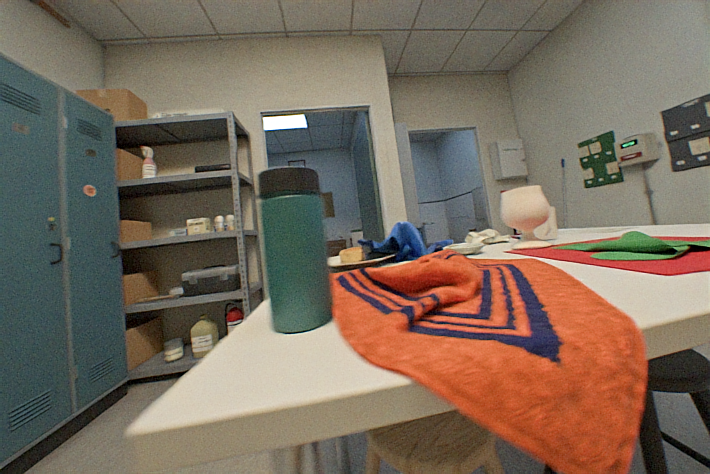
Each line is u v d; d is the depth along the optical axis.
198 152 1.877
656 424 0.429
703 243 0.323
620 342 0.139
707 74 1.378
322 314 0.226
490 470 0.404
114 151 1.409
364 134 2.271
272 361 0.168
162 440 0.113
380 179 2.028
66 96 1.155
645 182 1.726
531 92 2.630
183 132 1.739
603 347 0.137
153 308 1.428
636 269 0.262
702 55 1.387
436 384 0.125
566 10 2.071
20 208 0.931
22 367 0.877
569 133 2.268
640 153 1.664
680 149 1.532
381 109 2.079
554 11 2.070
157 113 1.562
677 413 0.778
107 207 1.325
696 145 1.451
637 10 1.653
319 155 4.819
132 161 1.608
